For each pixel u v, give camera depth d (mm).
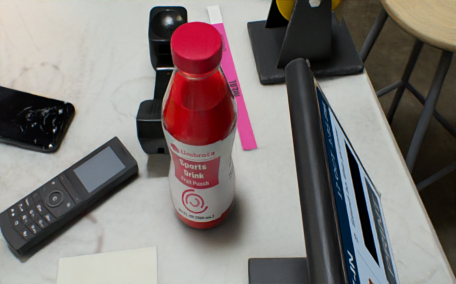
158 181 579
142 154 602
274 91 666
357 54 692
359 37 1885
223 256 525
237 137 619
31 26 735
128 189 573
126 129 624
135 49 710
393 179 586
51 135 605
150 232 541
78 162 570
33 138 600
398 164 598
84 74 679
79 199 541
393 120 1647
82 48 709
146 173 586
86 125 627
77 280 507
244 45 718
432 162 1549
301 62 375
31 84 667
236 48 714
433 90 1034
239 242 535
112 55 702
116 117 635
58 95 656
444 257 531
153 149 558
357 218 362
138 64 692
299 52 661
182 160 465
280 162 598
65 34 726
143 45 715
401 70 1784
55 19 745
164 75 654
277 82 676
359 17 1953
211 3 773
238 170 590
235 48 714
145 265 517
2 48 707
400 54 1832
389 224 551
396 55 1829
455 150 1577
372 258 365
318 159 323
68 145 608
